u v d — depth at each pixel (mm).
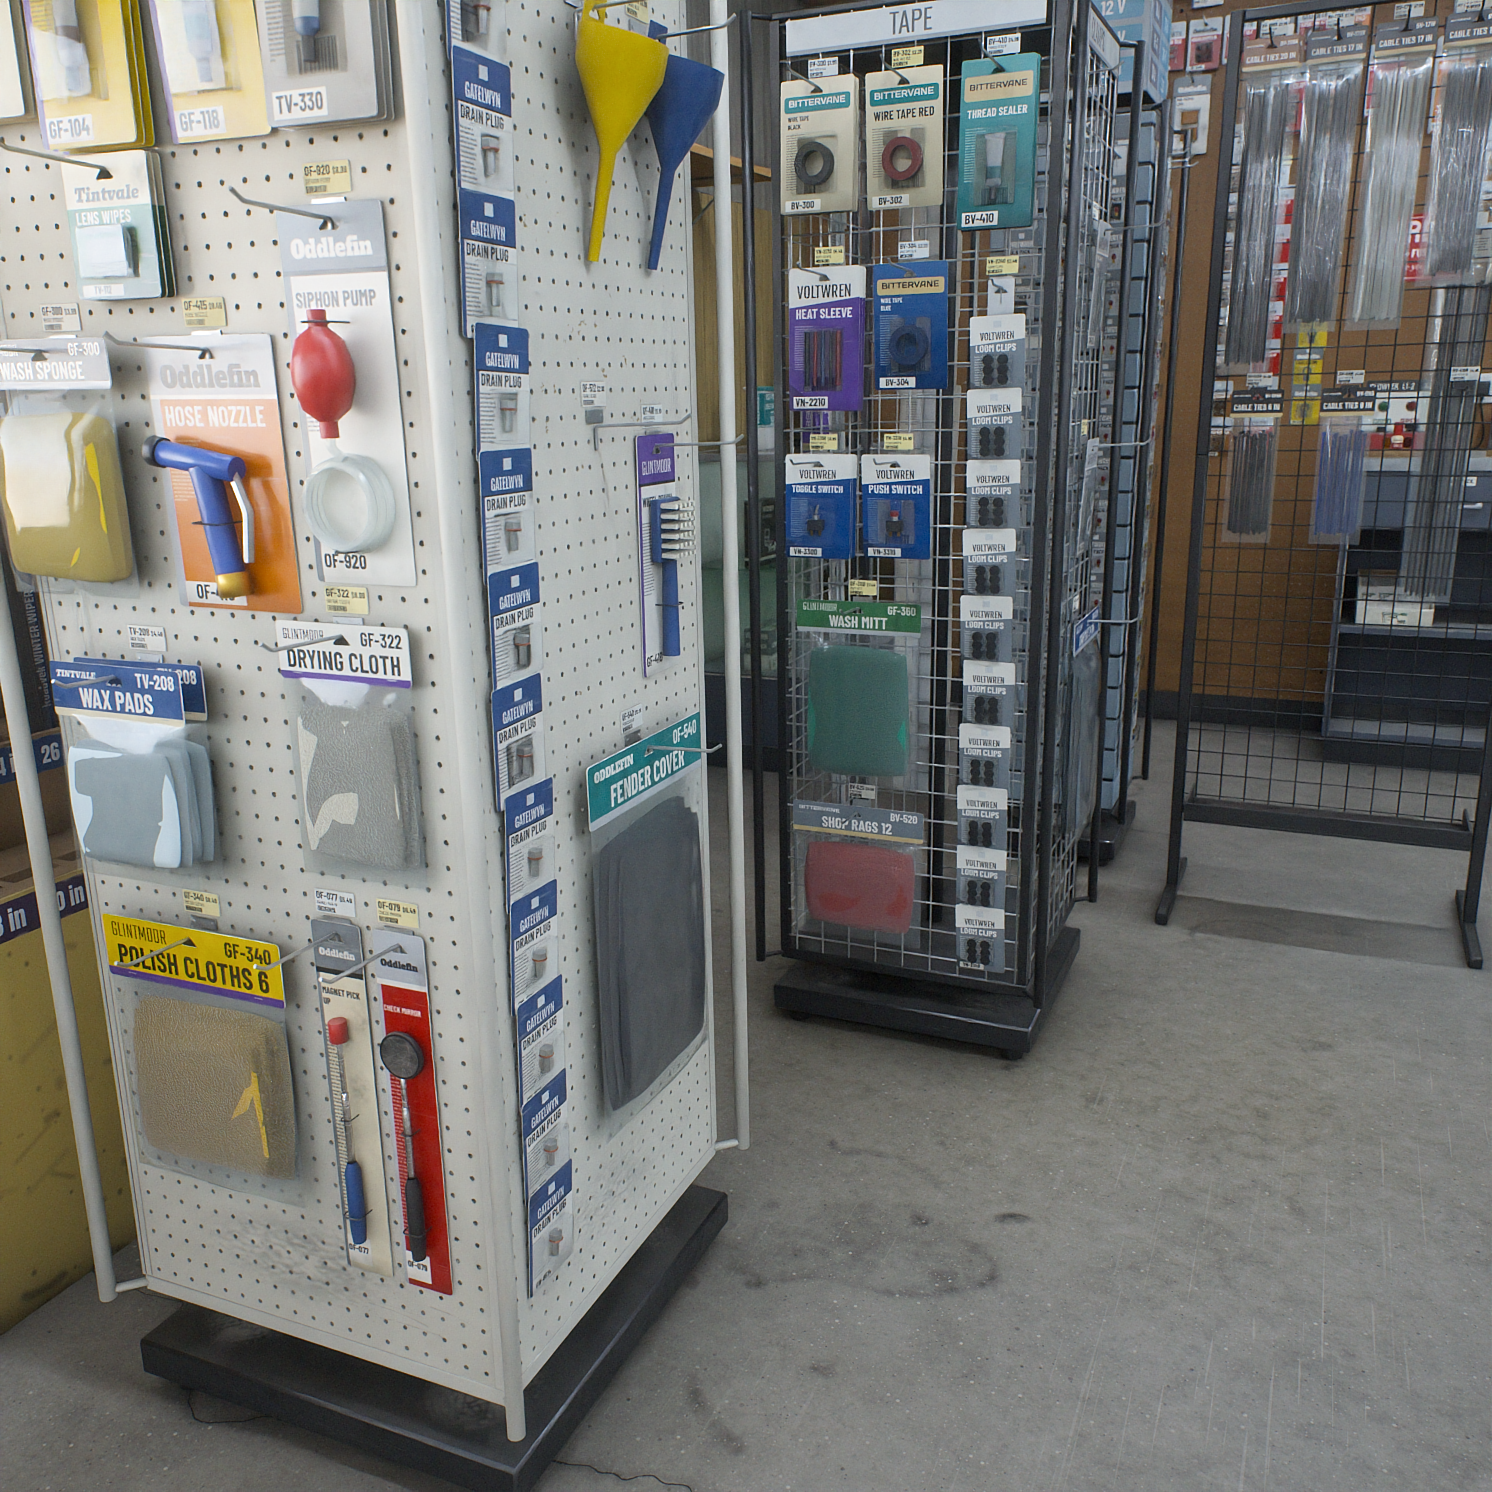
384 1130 1374
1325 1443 1519
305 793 1277
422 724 1226
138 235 1193
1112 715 3174
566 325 1313
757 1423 1556
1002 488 2107
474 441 1192
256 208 1160
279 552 1241
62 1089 1783
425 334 1080
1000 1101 2230
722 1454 1513
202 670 1320
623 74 1237
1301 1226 1897
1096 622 2505
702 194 4020
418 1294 1413
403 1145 1363
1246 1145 2094
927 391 2587
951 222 2258
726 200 1534
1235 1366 1635
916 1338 1687
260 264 1173
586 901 1450
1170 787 3910
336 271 1137
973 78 1965
